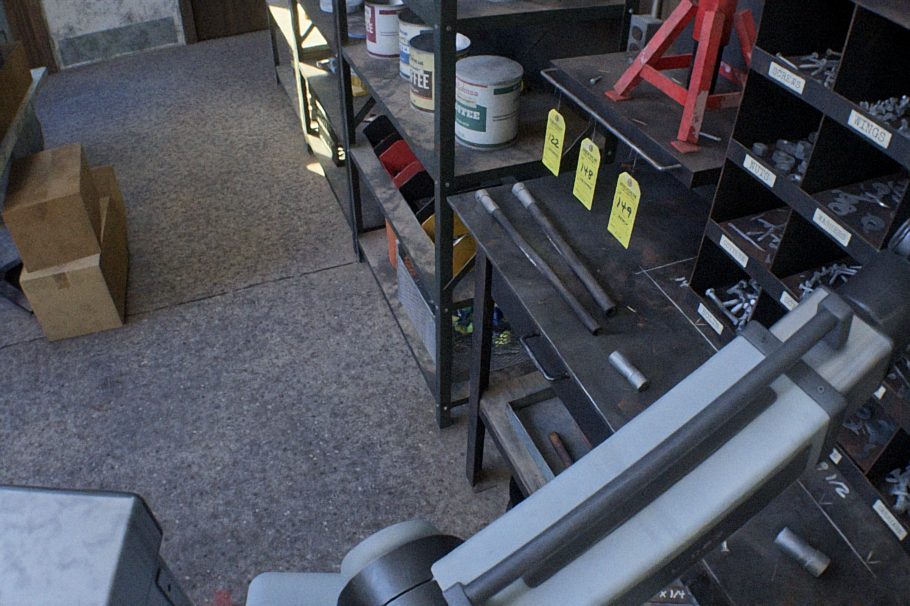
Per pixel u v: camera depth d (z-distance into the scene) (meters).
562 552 0.388
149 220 2.915
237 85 4.024
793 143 0.922
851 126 0.706
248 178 3.179
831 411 0.379
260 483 1.907
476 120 1.536
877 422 0.876
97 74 4.263
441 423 2.048
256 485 1.901
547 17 1.326
